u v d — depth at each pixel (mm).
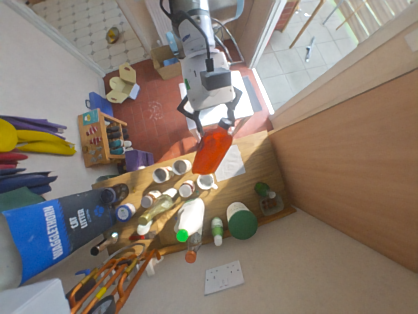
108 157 1085
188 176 631
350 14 1626
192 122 745
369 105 222
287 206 614
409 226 203
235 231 472
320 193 423
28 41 821
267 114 1561
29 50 817
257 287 299
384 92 194
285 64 1644
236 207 539
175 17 157
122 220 560
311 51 1654
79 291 348
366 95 221
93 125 1080
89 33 1712
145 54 1658
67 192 853
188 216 416
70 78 1122
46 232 326
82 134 1071
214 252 486
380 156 226
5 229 298
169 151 1506
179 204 615
